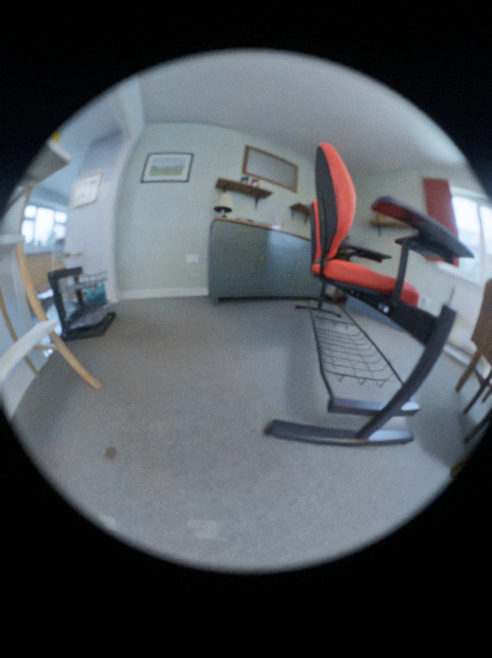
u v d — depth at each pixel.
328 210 0.351
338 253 1.703
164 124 0.491
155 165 0.790
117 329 0.658
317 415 0.338
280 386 0.462
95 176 0.505
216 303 1.272
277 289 1.472
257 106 0.431
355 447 0.208
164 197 1.020
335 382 0.472
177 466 0.170
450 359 0.400
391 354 0.637
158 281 1.342
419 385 0.118
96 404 0.223
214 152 0.957
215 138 0.853
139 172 0.755
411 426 0.179
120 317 0.812
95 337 0.524
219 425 0.303
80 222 0.685
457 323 0.420
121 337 0.595
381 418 0.165
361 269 0.315
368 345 0.757
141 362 0.470
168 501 0.078
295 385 0.467
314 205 0.679
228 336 0.777
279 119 0.611
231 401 0.387
